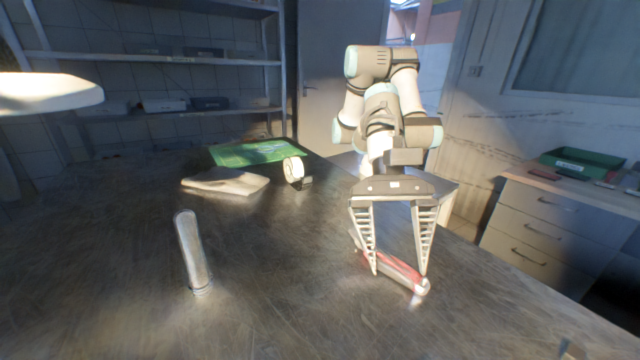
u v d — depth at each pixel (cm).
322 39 217.8
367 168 80.5
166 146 193.1
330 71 234.1
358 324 28.3
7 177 157.6
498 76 164.1
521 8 147.0
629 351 26.2
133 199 53.2
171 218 47.0
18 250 38.0
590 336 27.6
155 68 180.9
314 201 54.4
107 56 133.0
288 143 95.1
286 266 36.3
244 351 25.3
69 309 29.1
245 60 170.7
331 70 234.2
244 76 216.2
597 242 95.7
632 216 84.2
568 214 101.0
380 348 25.9
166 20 173.7
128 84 176.3
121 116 147.5
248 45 208.2
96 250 38.4
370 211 36.0
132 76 175.7
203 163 74.0
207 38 190.7
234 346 25.7
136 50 147.4
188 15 179.1
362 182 36.6
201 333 26.9
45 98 22.2
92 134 176.5
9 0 135.3
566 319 29.5
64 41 151.9
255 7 161.3
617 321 122.0
